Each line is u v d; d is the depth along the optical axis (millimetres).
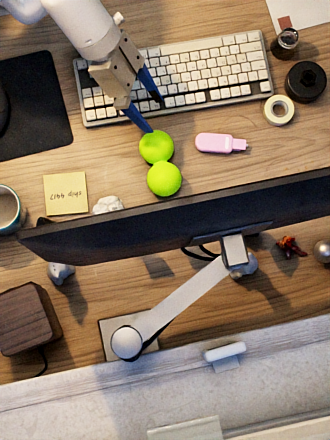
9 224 1348
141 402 1223
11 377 1407
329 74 1508
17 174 1459
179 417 1222
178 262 1447
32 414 1215
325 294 1448
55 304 1428
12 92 1478
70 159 1467
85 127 1476
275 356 1241
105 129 1477
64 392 1221
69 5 1169
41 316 1270
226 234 1076
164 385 1228
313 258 1457
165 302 1085
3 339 1263
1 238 1441
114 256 1118
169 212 949
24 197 1453
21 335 1264
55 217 1450
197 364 1234
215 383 1231
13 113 1472
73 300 1430
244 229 1062
